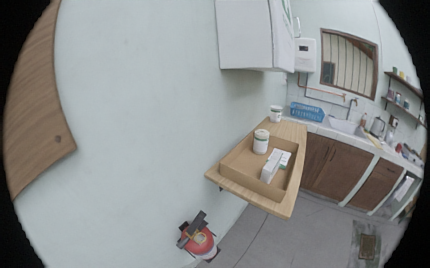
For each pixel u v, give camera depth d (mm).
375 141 471
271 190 245
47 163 55
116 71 126
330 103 983
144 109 183
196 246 276
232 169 303
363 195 561
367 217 469
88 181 123
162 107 209
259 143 390
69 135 85
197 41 215
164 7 130
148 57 157
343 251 373
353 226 518
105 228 145
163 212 273
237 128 463
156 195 245
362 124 697
